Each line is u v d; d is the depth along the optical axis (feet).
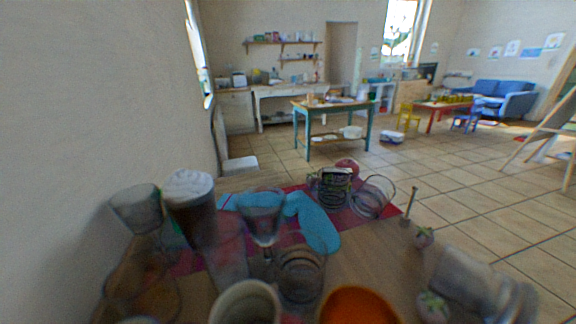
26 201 0.679
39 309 0.662
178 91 3.107
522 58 13.532
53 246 0.744
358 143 10.996
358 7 13.803
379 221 1.548
